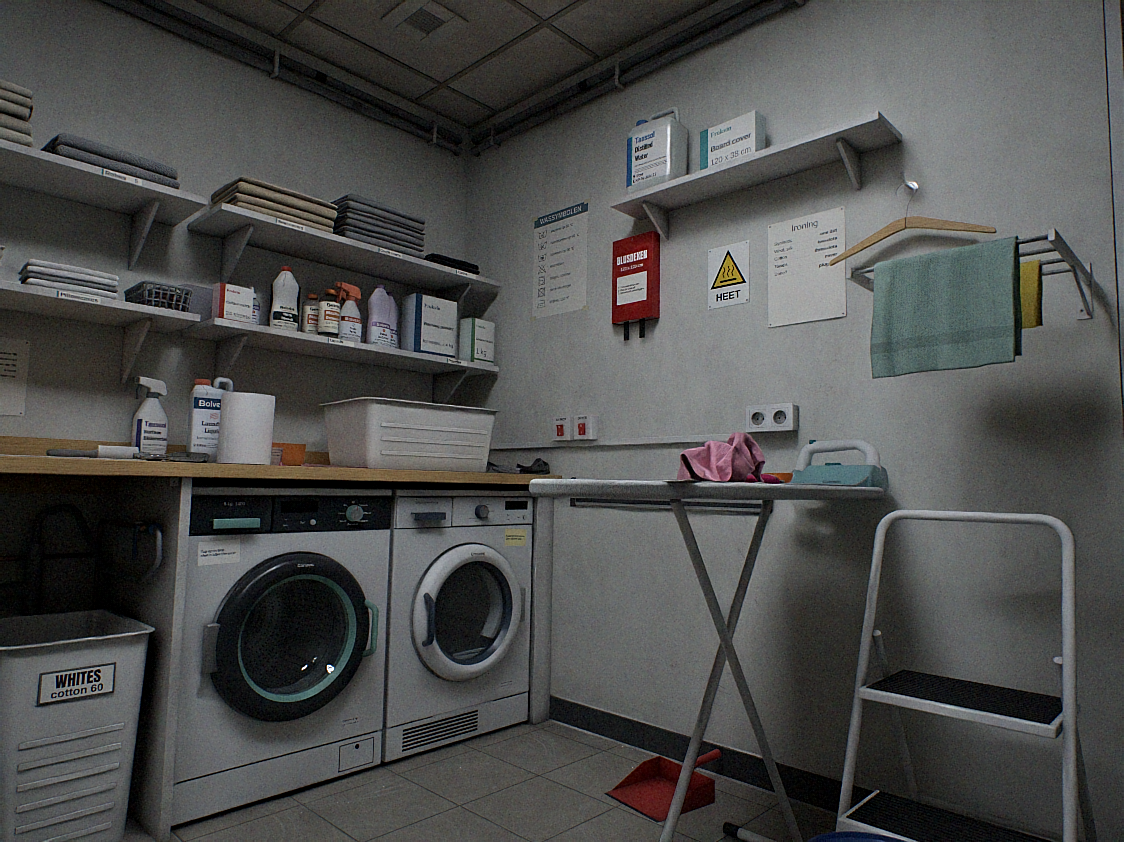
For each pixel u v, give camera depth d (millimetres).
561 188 2894
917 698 1464
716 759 2185
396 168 3050
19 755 1584
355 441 2395
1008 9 1825
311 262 2754
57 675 1633
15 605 2057
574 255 2814
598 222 2741
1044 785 1653
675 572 2385
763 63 2300
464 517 2485
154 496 1942
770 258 2226
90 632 2019
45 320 2139
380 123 3004
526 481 2632
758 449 1496
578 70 2862
